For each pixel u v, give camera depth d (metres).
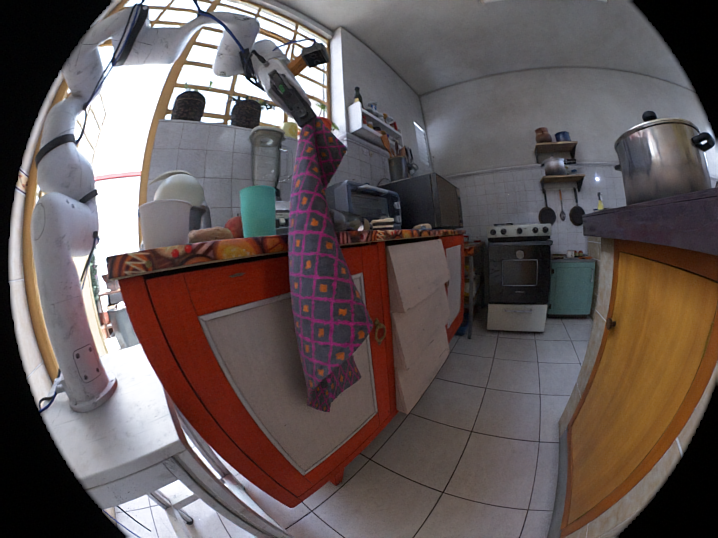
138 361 0.191
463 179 2.025
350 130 1.101
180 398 0.155
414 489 0.407
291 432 0.295
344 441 0.401
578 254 1.250
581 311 1.156
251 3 0.458
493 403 0.741
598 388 0.266
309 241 0.229
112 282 1.239
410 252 0.628
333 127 1.069
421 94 2.079
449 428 0.669
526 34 0.729
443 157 2.123
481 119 1.745
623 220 0.191
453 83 1.789
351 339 0.211
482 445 0.528
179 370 0.165
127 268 0.116
